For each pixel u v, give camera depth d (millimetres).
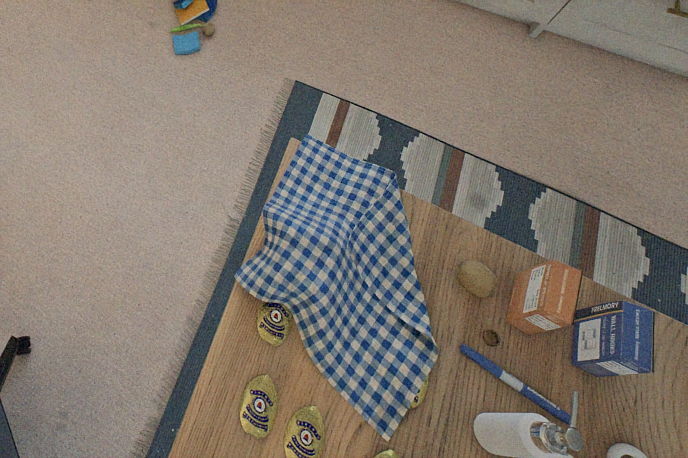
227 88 1827
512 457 677
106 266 1610
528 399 702
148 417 1407
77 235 1670
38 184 1774
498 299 761
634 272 1377
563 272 680
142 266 1593
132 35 1997
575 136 1565
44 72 1983
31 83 1970
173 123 1798
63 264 1634
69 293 1590
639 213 1443
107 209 1694
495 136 1603
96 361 1491
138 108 1847
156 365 1461
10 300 1609
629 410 680
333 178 879
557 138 1570
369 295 784
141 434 1389
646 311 646
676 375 689
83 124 1853
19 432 1439
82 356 1503
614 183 1488
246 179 1666
